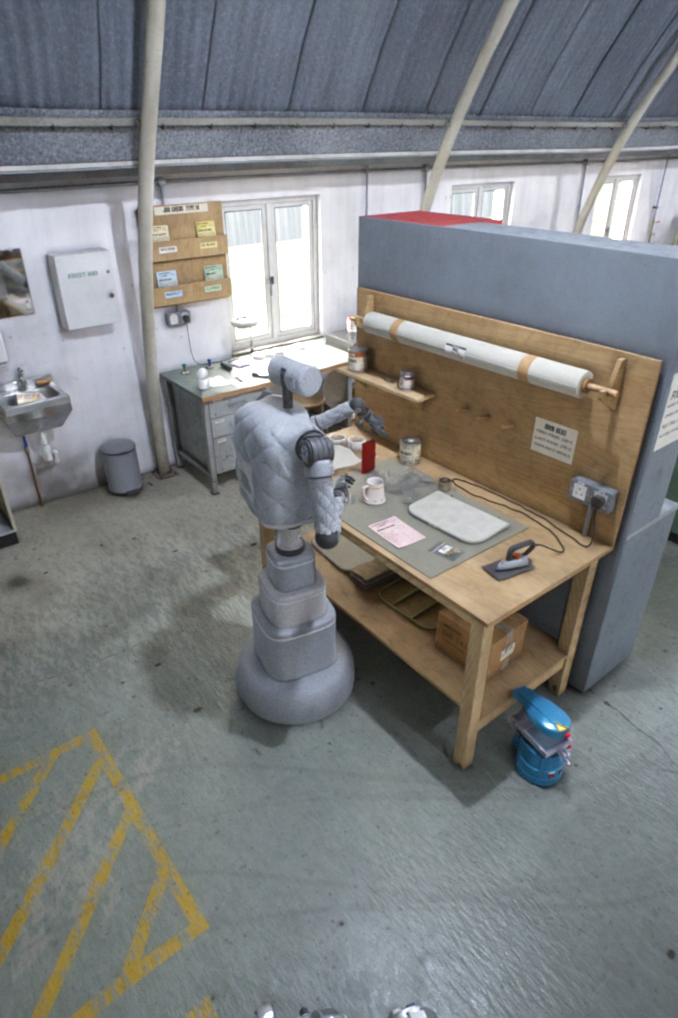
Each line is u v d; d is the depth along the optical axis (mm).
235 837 2409
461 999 1941
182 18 3225
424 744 2769
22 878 2273
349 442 3369
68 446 4584
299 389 2268
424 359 3070
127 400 4716
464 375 2900
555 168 6562
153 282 4421
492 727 2845
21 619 3518
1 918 2161
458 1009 1921
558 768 2561
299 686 2823
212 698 3007
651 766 2654
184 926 2130
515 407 2729
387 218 3065
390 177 5354
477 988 1965
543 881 2247
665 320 2146
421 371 3112
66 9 2963
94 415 4609
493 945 2068
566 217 6991
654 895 2201
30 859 2333
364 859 2330
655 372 2201
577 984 1978
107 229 4156
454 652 2819
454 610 2370
